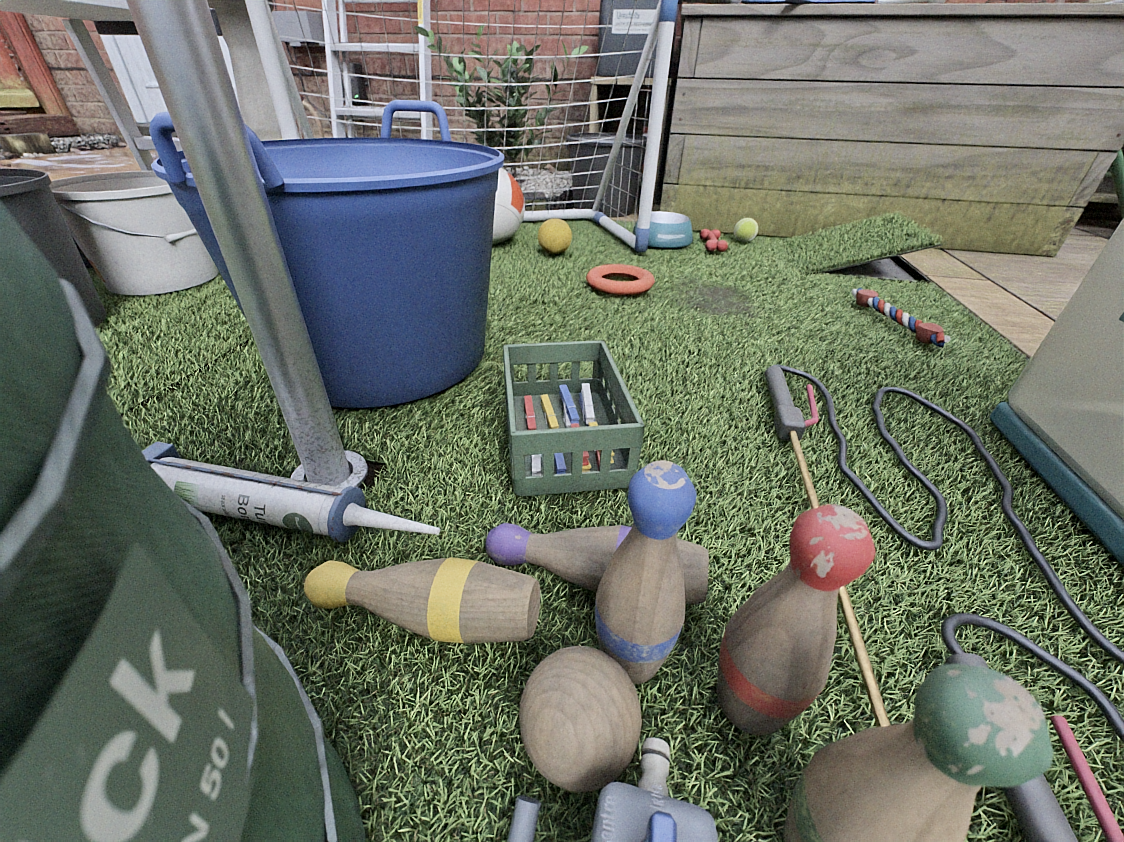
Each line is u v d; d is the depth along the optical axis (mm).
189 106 327
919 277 1216
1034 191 1272
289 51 2177
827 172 1346
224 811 130
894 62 1191
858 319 969
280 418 665
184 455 578
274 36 922
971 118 1218
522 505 540
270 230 393
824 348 865
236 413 662
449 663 378
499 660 395
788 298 1069
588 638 411
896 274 1264
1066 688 385
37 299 107
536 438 481
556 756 274
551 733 278
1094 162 1215
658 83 1074
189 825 115
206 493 466
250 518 465
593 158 1394
